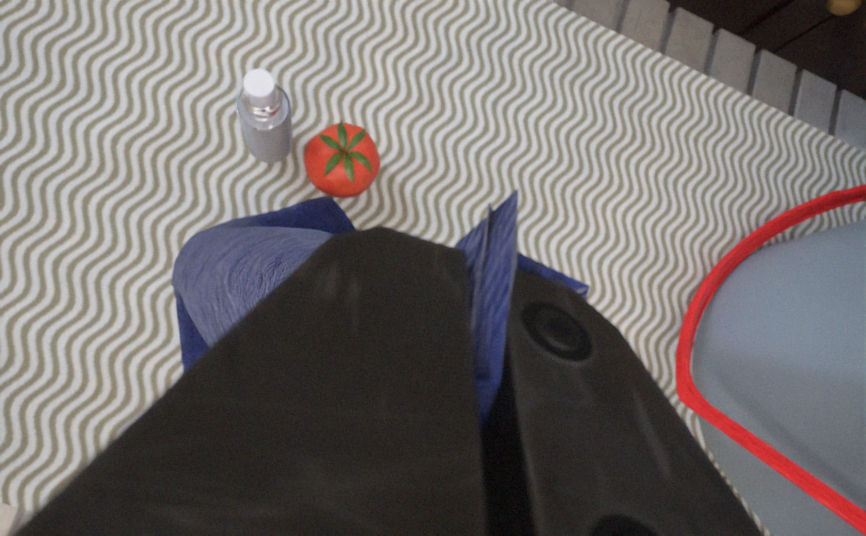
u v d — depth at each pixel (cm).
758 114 54.8
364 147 41.5
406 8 48.3
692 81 53.6
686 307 50.1
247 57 44.7
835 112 57.7
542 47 50.6
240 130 43.8
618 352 6.0
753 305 43.9
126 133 41.9
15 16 41.3
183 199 42.2
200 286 22.8
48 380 38.6
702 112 53.4
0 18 41.1
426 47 48.1
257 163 43.7
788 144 55.1
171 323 40.8
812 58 80.2
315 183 41.5
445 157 47.1
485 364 5.4
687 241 51.1
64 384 38.8
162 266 41.2
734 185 53.0
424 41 48.2
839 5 66.4
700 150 52.7
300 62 45.6
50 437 38.1
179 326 40.3
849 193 49.9
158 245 41.4
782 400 38.8
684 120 52.8
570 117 50.2
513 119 49.0
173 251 41.5
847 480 34.6
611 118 51.1
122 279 40.5
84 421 38.7
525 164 48.6
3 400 37.8
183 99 43.2
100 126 41.6
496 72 49.2
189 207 42.2
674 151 52.1
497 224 6.4
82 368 39.1
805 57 80.5
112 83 42.2
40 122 40.7
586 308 6.4
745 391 42.4
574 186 49.3
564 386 5.2
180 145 42.7
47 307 39.2
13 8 41.4
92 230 40.5
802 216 51.4
